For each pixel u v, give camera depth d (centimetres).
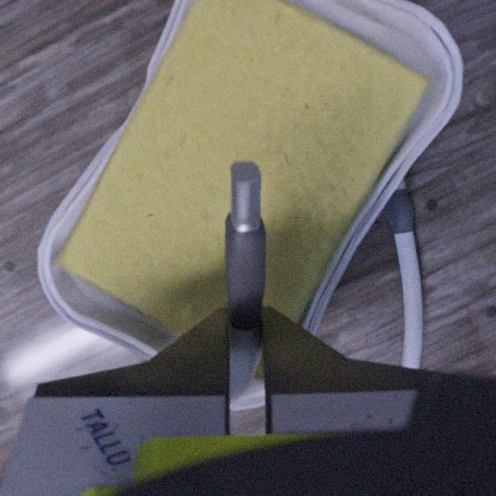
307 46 24.7
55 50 37.6
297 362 18.2
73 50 37.5
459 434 5.1
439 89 27.1
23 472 14.5
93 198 25.8
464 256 37.0
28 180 38.4
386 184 27.3
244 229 19.3
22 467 14.6
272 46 24.8
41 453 14.9
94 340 39.0
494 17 35.6
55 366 39.4
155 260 25.9
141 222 25.8
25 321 39.2
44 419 15.8
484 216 36.7
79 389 17.0
